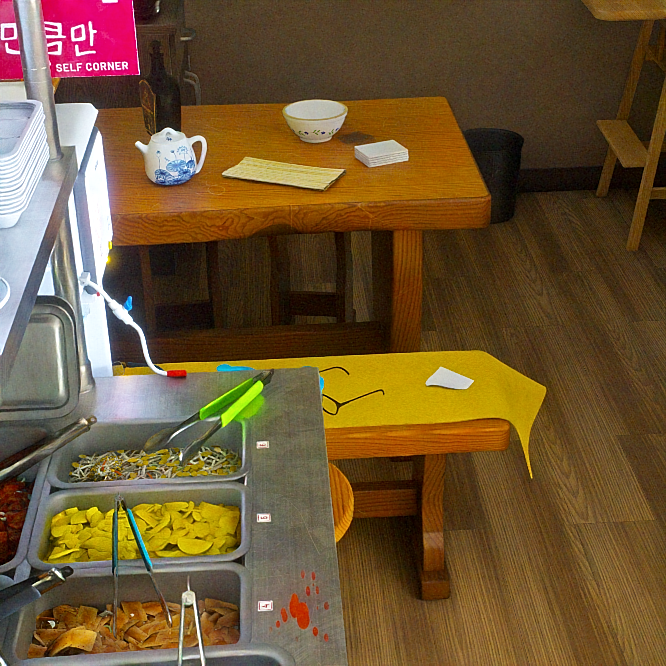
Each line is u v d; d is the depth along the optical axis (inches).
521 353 138.61
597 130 176.32
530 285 153.41
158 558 58.12
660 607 101.54
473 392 99.23
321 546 58.78
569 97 173.84
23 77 63.62
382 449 95.41
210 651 44.24
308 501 61.93
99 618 56.94
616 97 174.22
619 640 98.27
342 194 104.45
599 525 111.14
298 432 67.46
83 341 70.72
